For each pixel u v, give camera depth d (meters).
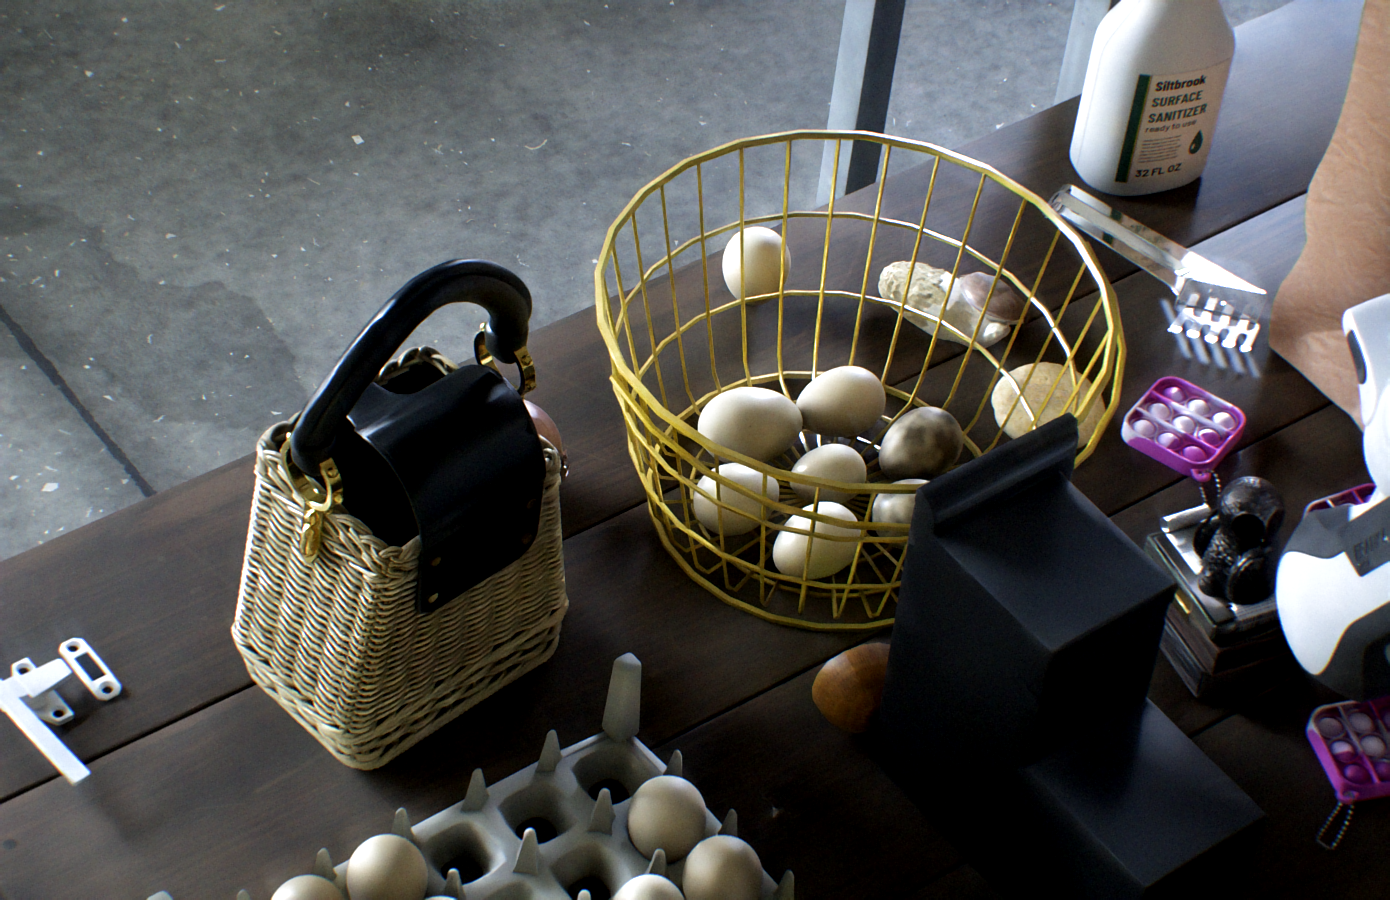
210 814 1.963
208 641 2.051
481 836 1.946
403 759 2.002
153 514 2.117
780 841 1.985
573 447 2.186
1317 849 2.014
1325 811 2.034
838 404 2.173
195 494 2.131
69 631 2.048
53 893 1.917
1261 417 2.258
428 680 1.975
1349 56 2.525
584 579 2.110
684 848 1.931
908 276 2.200
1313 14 2.556
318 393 1.822
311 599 1.937
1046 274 2.335
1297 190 2.417
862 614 2.110
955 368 2.265
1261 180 2.421
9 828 1.945
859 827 1.997
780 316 2.218
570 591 2.102
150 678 2.028
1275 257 2.366
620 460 2.182
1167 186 2.397
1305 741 2.070
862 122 2.899
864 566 2.137
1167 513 2.191
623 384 2.030
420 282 1.818
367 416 1.925
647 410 2.161
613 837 1.951
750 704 2.053
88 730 1.998
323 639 1.949
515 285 1.890
